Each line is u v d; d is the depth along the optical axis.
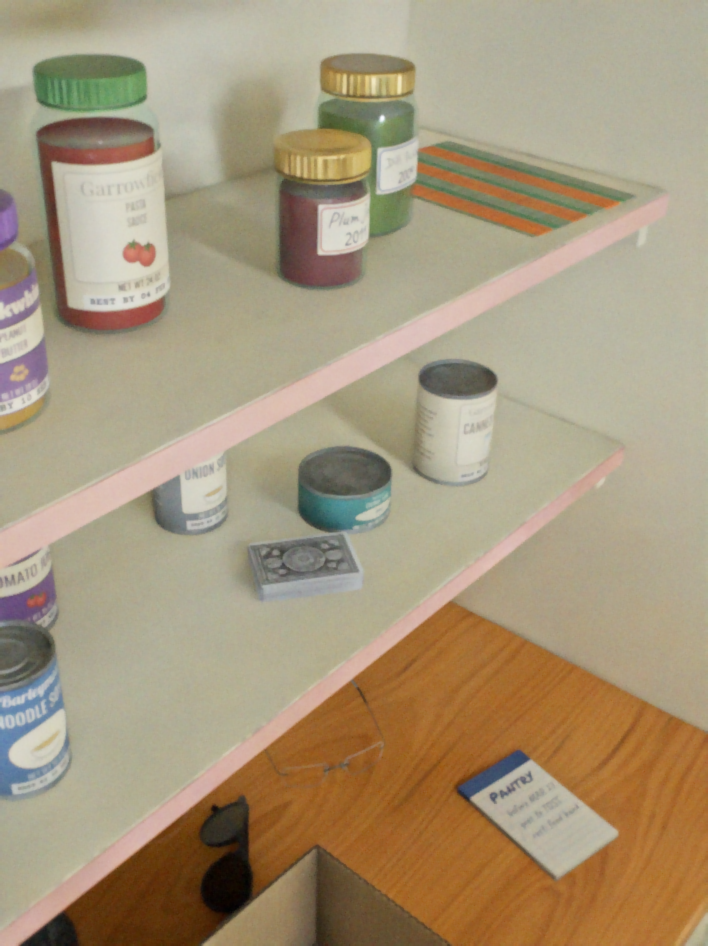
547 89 1.096
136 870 1.102
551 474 1.143
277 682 0.878
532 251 0.916
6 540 0.578
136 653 0.902
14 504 0.593
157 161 0.730
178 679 0.878
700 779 1.221
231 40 0.989
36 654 0.751
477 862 1.121
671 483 1.185
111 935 1.041
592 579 1.305
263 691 0.870
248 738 0.829
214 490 1.026
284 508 1.079
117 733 0.828
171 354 0.744
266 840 1.136
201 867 1.107
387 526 1.059
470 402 1.072
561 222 0.969
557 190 1.039
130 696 0.861
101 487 0.618
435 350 1.320
